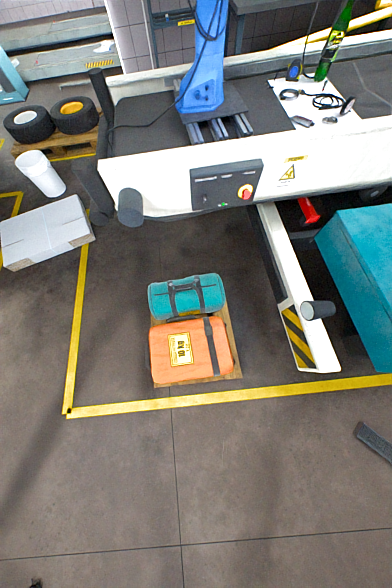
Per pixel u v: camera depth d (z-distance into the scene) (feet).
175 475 3.682
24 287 5.594
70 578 3.270
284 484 3.511
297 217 5.777
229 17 5.846
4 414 4.335
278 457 3.665
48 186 6.573
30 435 4.135
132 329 4.855
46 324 5.093
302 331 3.051
